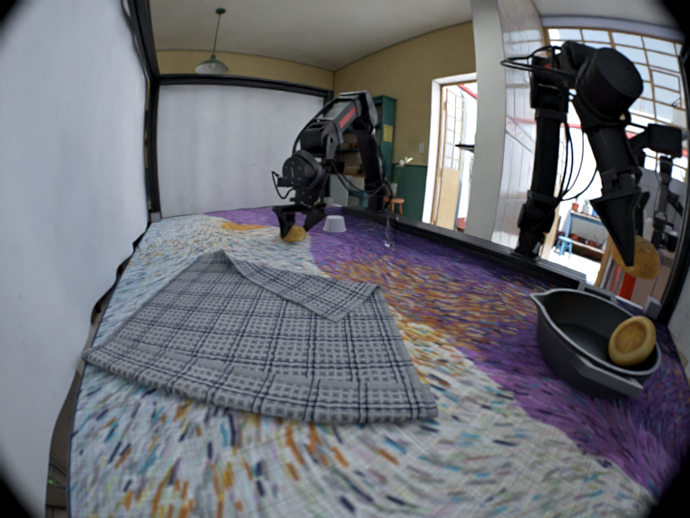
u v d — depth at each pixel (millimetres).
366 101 608
